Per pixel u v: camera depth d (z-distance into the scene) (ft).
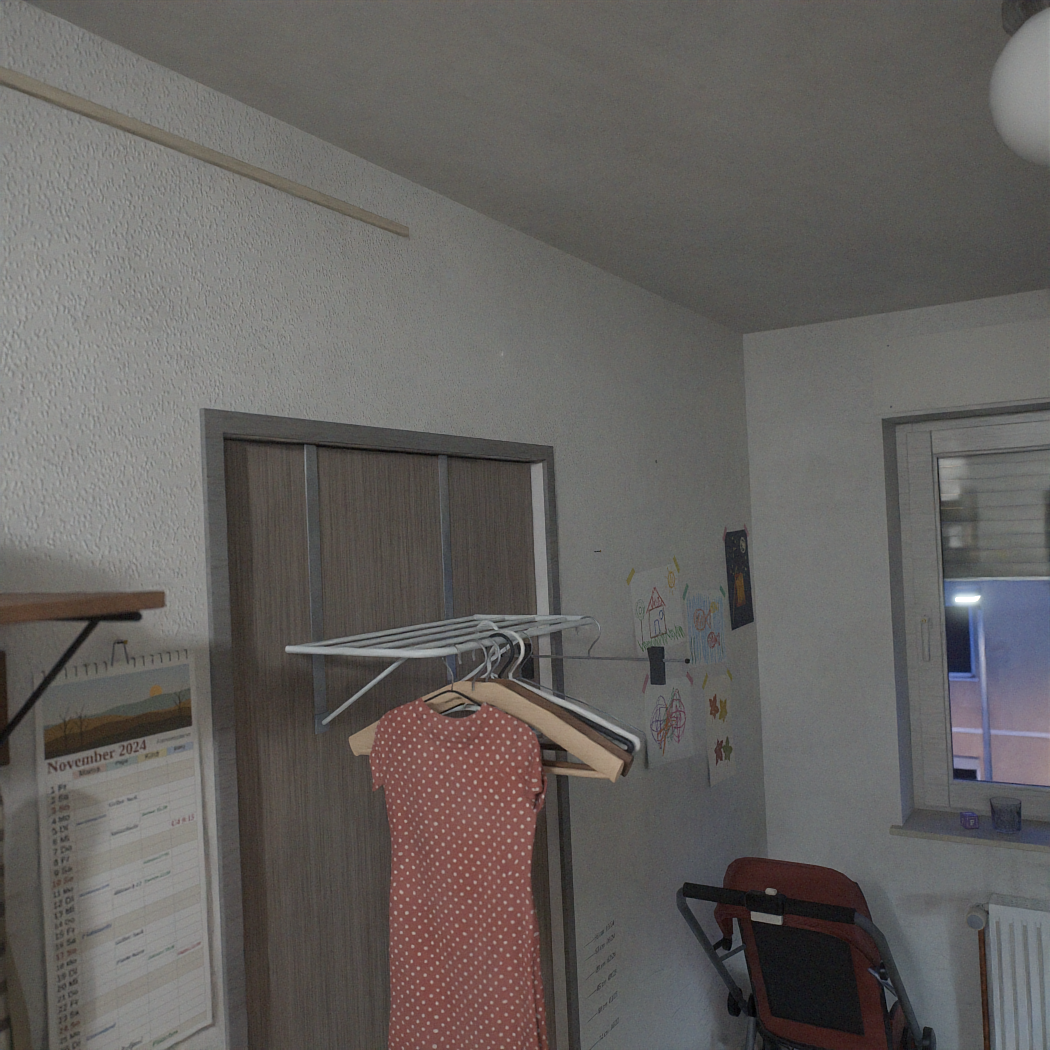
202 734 4.112
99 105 3.780
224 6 3.665
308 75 4.234
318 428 4.759
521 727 4.111
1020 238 7.255
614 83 4.441
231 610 4.402
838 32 4.069
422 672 5.576
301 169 4.778
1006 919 8.834
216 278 4.289
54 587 3.571
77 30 3.757
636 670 7.788
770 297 8.785
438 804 4.318
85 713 3.637
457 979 4.307
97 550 3.729
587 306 7.344
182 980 3.934
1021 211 6.605
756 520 10.382
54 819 3.509
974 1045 9.341
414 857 4.433
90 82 3.795
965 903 9.367
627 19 3.890
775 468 10.269
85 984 3.574
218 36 3.878
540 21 3.875
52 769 3.513
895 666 9.737
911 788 10.155
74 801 3.579
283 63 4.119
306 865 4.728
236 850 4.206
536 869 6.538
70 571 3.629
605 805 7.223
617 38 4.036
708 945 7.909
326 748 4.882
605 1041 7.055
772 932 7.786
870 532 9.779
